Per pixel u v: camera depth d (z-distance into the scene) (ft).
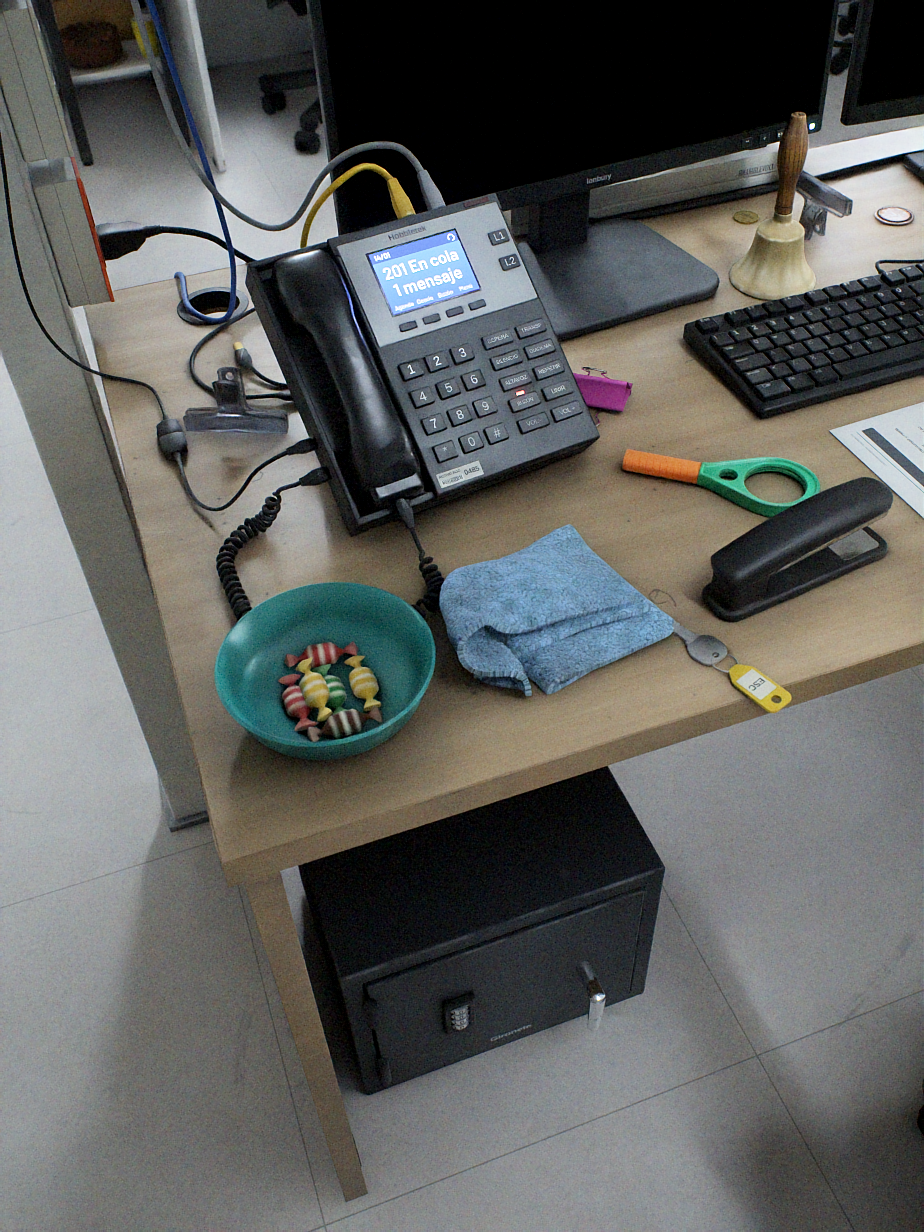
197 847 5.092
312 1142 4.182
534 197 3.360
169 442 3.095
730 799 5.168
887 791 5.167
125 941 4.780
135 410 3.275
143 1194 4.077
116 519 3.950
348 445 2.717
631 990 4.438
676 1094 4.255
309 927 4.794
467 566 2.636
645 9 3.155
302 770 2.354
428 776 2.332
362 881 3.852
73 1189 4.097
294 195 9.568
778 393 3.129
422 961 3.699
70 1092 4.343
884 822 5.053
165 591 2.743
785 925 4.721
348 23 2.848
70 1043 4.478
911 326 3.327
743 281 3.597
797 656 2.524
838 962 4.599
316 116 9.966
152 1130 4.233
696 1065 4.328
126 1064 4.411
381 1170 4.105
